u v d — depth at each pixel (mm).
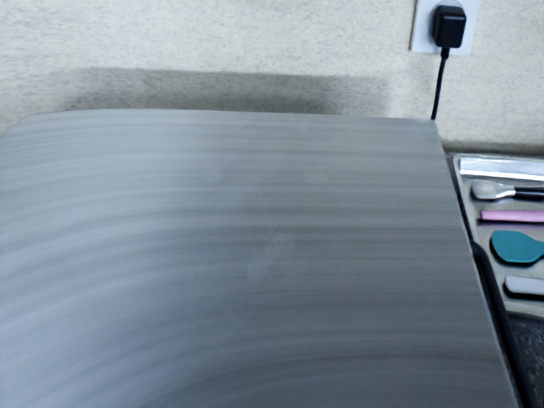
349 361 224
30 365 231
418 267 268
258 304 240
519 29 497
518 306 375
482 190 485
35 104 477
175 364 221
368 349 229
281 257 262
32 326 240
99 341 231
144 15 446
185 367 220
